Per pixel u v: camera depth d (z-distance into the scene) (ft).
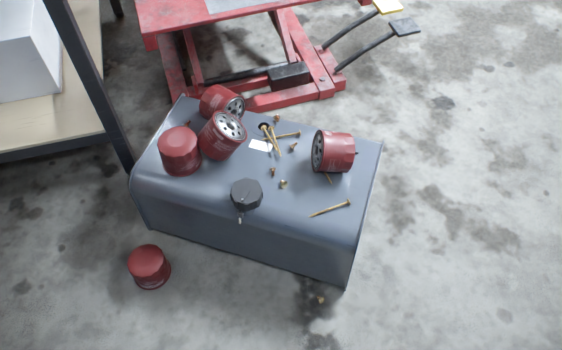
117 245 4.298
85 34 4.989
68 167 4.860
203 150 3.622
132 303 3.962
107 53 5.958
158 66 5.784
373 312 3.866
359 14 6.330
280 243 3.660
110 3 6.218
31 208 4.565
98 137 4.209
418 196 4.543
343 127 5.105
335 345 3.714
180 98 4.244
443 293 3.950
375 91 5.430
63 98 4.407
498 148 4.878
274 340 3.748
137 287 4.047
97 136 4.196
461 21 6.185
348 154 3.468
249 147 3.877
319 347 3.707
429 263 4.117
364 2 3.964
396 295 3.949
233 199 3.429
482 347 3.677
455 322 3.800
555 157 4.789
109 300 3.983
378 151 3.819
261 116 4.086
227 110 3.806
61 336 3.808
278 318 3.855
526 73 5.554
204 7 3.736
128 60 5.866
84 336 3.804
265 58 5.828
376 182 4.654
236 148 3.666
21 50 4.006
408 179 4.667
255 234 3.683
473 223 4.348
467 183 4.621
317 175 3.688
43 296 4.018
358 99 5.358
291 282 4.041
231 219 3.616
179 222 3.994
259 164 3.767
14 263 4.213
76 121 4.224
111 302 3.971
